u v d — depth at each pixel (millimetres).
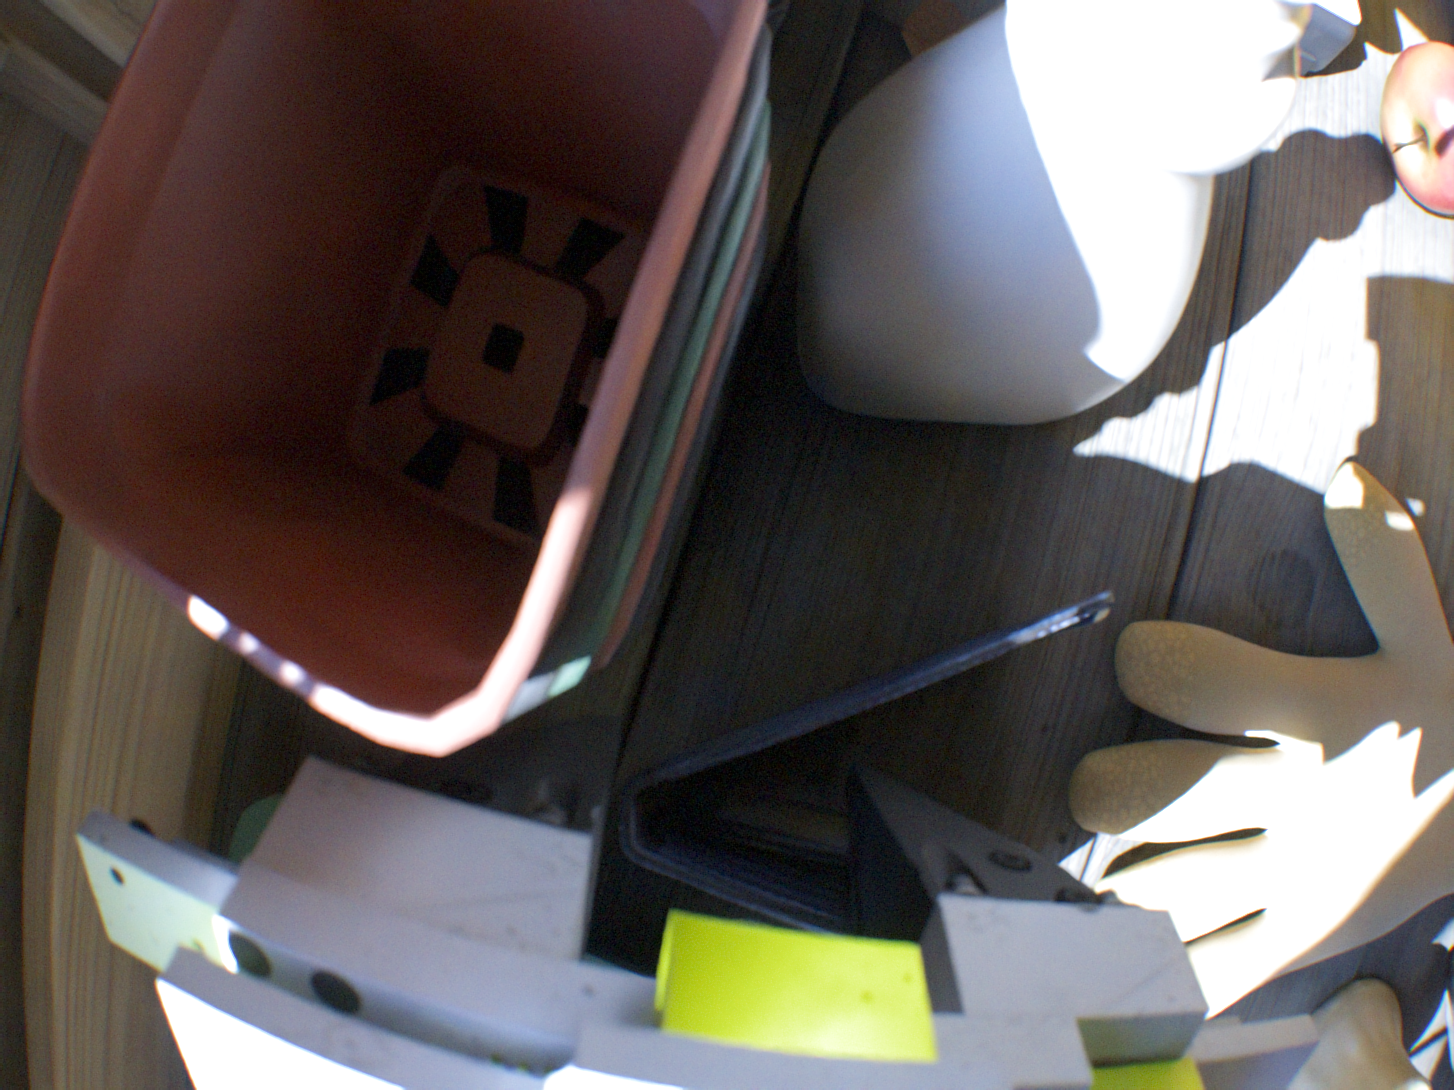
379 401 186
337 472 160
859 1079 71
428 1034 81
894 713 243
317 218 142
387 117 149
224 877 94
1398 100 211
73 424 95
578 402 187
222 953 93
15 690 216
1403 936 230
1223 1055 100
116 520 88
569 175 165
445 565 139
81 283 92
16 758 220
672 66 118
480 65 137
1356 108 243
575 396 171
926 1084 72
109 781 183
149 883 89
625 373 81
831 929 149
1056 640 242
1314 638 237
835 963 84
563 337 168
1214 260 244
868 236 148
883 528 245
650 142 142
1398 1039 205
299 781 101
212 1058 72
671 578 249
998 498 244
